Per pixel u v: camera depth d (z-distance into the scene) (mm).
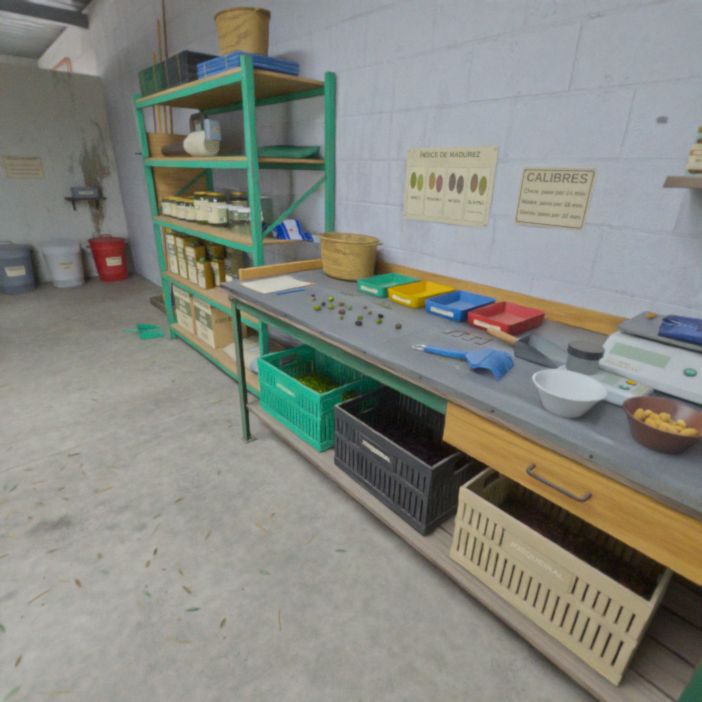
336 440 1732
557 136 1442
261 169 2868
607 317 1427
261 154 2479
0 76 4431
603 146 1349
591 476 861
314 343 1557
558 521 1432
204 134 2524
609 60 1283
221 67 2084
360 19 1945
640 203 1312
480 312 1534
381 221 2151
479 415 1039
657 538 794
